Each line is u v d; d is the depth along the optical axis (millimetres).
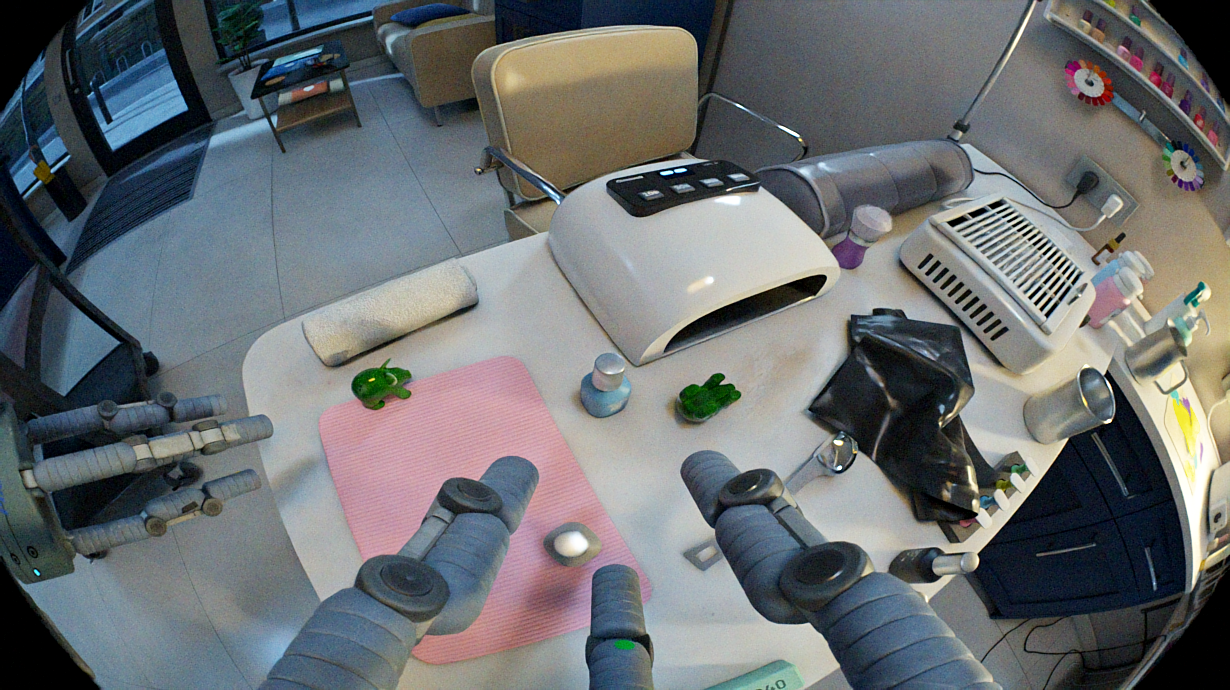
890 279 455
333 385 339
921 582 247
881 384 351
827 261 358
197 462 925
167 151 1869
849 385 345
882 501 313
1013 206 462
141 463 122
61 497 567
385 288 343
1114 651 437
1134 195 451
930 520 303
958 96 694
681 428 343
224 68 1740
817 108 1049
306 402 328
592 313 398
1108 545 453
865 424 336
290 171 1667
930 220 413
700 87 1370
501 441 324
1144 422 385
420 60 1472
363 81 2264
